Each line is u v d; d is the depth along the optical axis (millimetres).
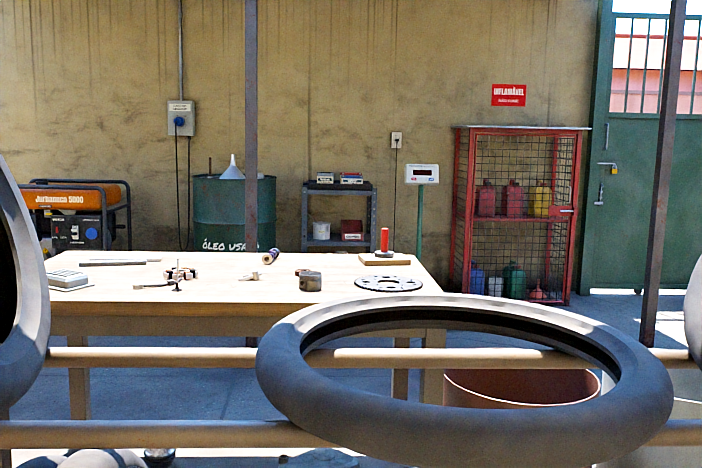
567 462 628
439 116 4747
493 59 4703
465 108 4748
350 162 4766
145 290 1517
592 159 4699
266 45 4609
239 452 1961
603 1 4530
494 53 4697
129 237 4518
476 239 4903
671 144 3421
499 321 1126
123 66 4583
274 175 4753
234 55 4609
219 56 4605
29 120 4607
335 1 4586
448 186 4830
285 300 1454
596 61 4618
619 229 4829
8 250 1061
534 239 4926
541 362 1017
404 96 4712
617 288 4880
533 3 4656
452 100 4734
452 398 1774
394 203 4830
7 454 1499
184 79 4617
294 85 4661
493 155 4811
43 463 955
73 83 4583
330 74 4662
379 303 1089
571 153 4507
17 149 4634
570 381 1964
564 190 4420
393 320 1141
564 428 629
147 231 4770
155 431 734
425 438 625
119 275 1668
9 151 4633
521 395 2078
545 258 4487
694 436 765
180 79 4576
